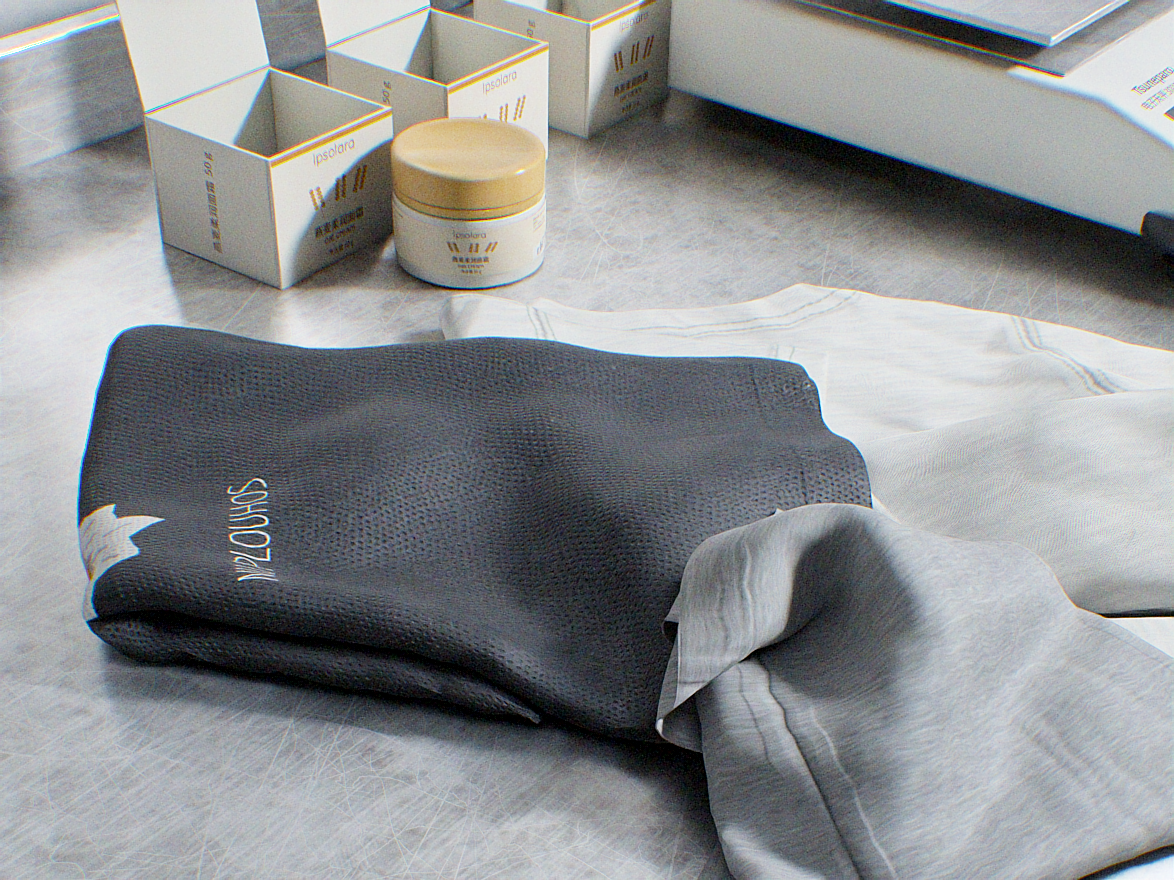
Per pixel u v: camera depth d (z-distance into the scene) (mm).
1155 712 453
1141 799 429
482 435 538
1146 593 491
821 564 448
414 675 459
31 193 700
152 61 635
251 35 670
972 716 434
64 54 709
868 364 616
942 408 595
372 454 520
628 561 479
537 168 638
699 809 440
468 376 559
